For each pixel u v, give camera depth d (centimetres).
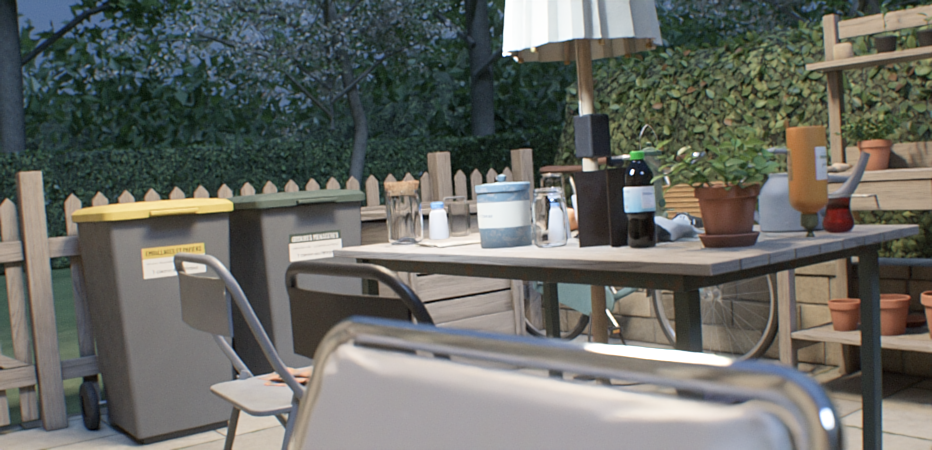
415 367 64.3
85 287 361.3
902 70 393.5
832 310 321.3
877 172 291.1
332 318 137.6
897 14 325.2
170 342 322.3
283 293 350.2
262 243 345.5
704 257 153.0
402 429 62.2
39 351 344.7
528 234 208.8
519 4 207.3
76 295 359.0
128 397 318.9
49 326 347.1
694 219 218.5
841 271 352.6
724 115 470.3
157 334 319.0
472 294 400.7
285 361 352.5
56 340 348.8
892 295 313.2
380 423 64.2
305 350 148.0
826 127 420.7
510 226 205.8
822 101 423.4
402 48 1178.7
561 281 178.9
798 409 43.3
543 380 55.7
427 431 60.2
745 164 179.7
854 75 411.3
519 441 54.0
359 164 1172.9
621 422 49.1
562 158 569.4
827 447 41.6
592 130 213.6
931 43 305.6
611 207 186.7
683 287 151.6
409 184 240.6
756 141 181.0
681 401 48.2
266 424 341.0
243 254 362.5
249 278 361.1
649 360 50.8
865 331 196.6
